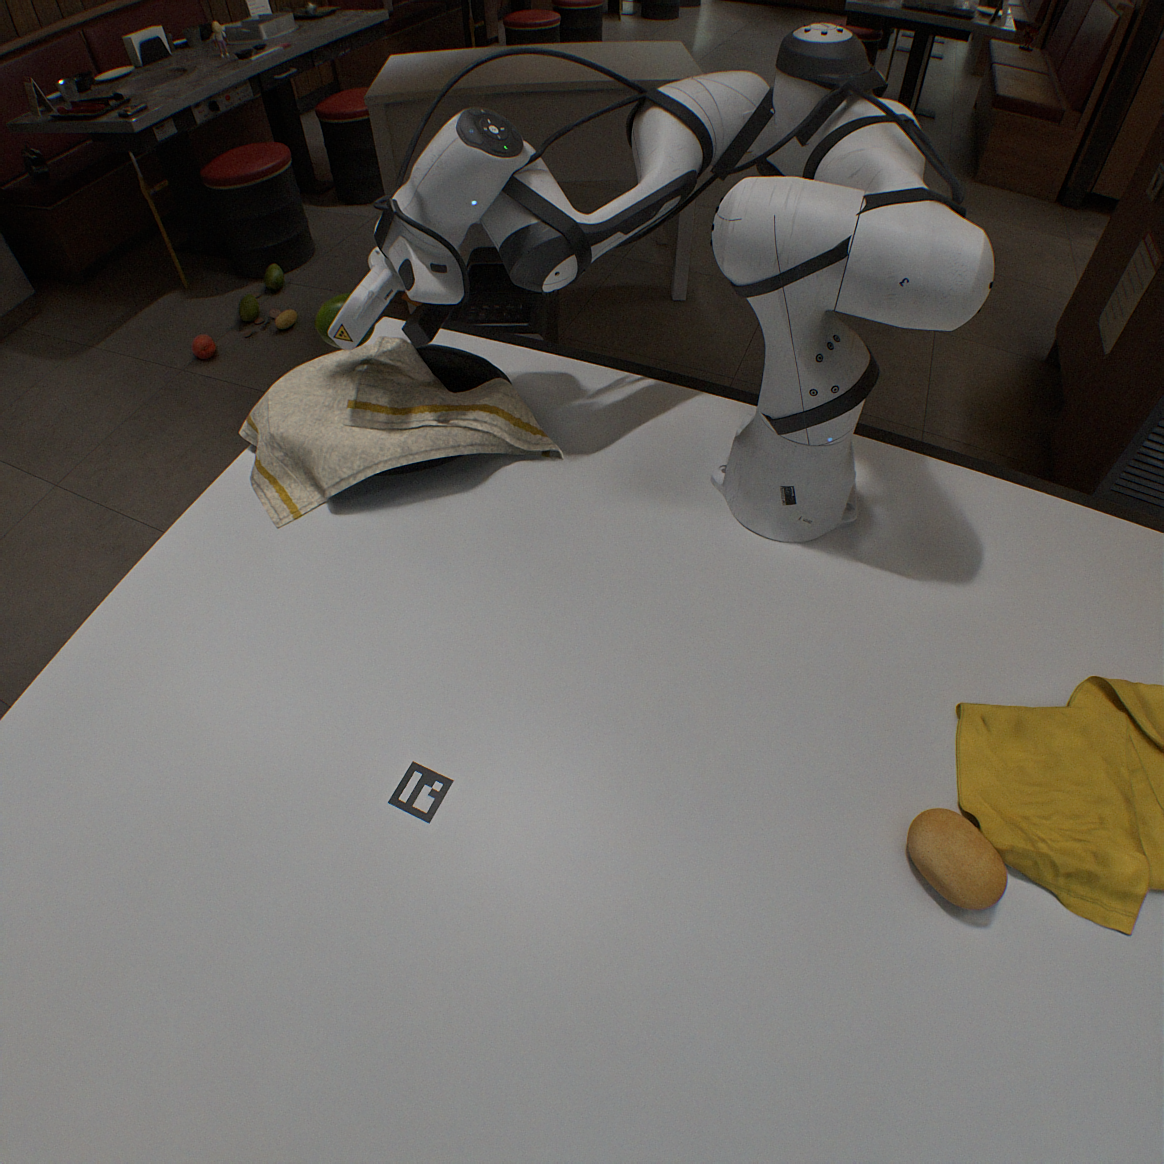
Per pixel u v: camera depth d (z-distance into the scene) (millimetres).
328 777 648
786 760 653
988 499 858
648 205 736
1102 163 2840
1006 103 2864
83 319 2527
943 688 695
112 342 2400
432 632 748
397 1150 459
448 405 851
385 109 1842
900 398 2085
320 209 3008
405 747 667
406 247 693
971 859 536
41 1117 454
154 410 2125
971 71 4645
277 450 855
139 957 539
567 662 724
